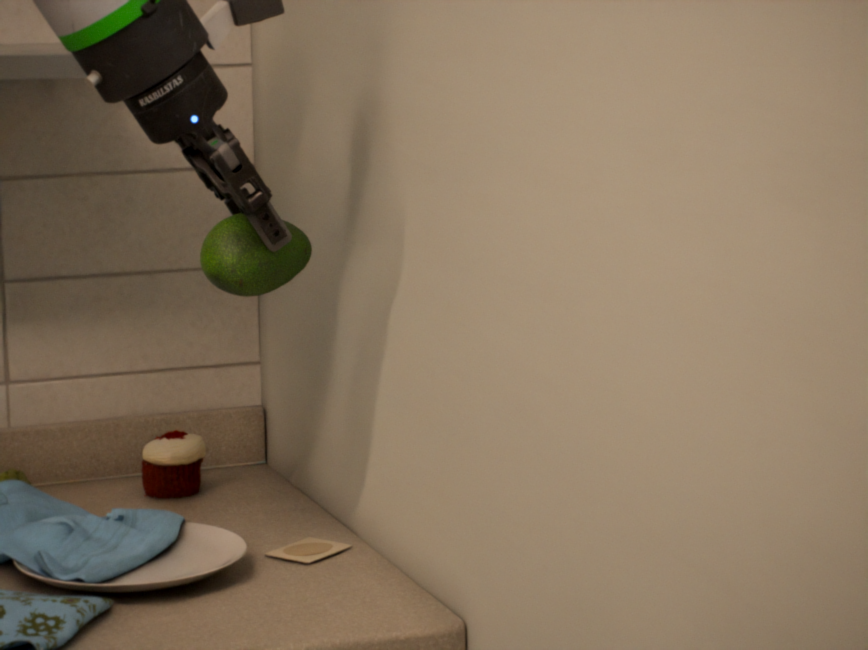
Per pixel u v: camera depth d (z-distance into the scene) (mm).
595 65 1448
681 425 1365
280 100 2153
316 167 2056
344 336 2012
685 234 1341
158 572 1883
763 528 1274
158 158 2221
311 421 2133
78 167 2195
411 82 1790
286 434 2220
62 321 2214
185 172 2233
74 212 2200
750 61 1249
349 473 2028
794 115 1206
